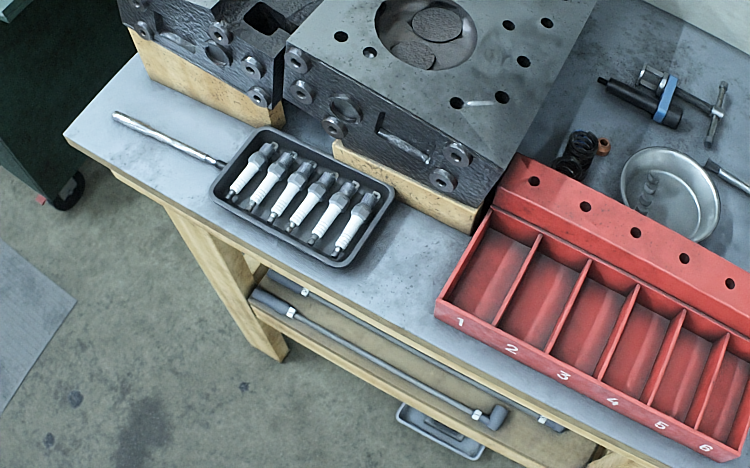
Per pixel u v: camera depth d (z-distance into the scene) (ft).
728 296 1.610
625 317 1.710
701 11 2.335
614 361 1.766
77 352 4.917
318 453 4.525
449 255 1.956
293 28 1.844
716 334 1.717
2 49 3.733
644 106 2.143
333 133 1.907
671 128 2.155
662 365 1.642
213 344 4.932
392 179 1.951
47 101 4.390
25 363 4.861
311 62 1.685
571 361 1.774
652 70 2.159
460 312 1.733
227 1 1.764
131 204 5.546
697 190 1.969
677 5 2.391
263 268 3.929
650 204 1.980
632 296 1.739
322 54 1.661
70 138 2.228
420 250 1.967
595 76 2.269
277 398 4.724
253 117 2.139
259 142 2.131
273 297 3.620
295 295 3.684
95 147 2.200
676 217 1.955
